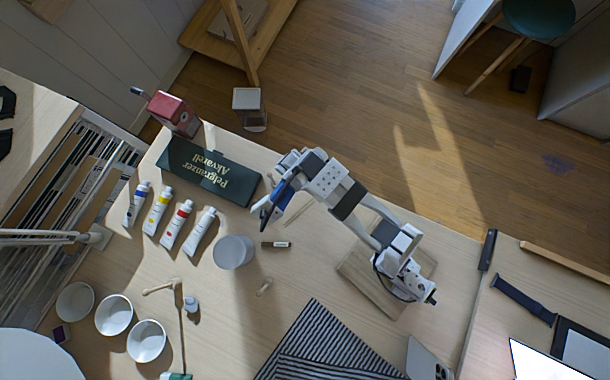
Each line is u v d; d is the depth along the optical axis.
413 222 0.561
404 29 1.585
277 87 1.478
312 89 1.476
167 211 0.563
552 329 0.496
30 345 0.141
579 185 1.349
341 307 0.518
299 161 0.348
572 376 0.374
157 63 1.331
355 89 1.478
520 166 1.372
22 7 0.779
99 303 0.516
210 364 0.492
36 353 0.139
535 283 0.517
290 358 0.493
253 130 1.396
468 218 1.301
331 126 1.420
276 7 1.422
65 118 0.442
